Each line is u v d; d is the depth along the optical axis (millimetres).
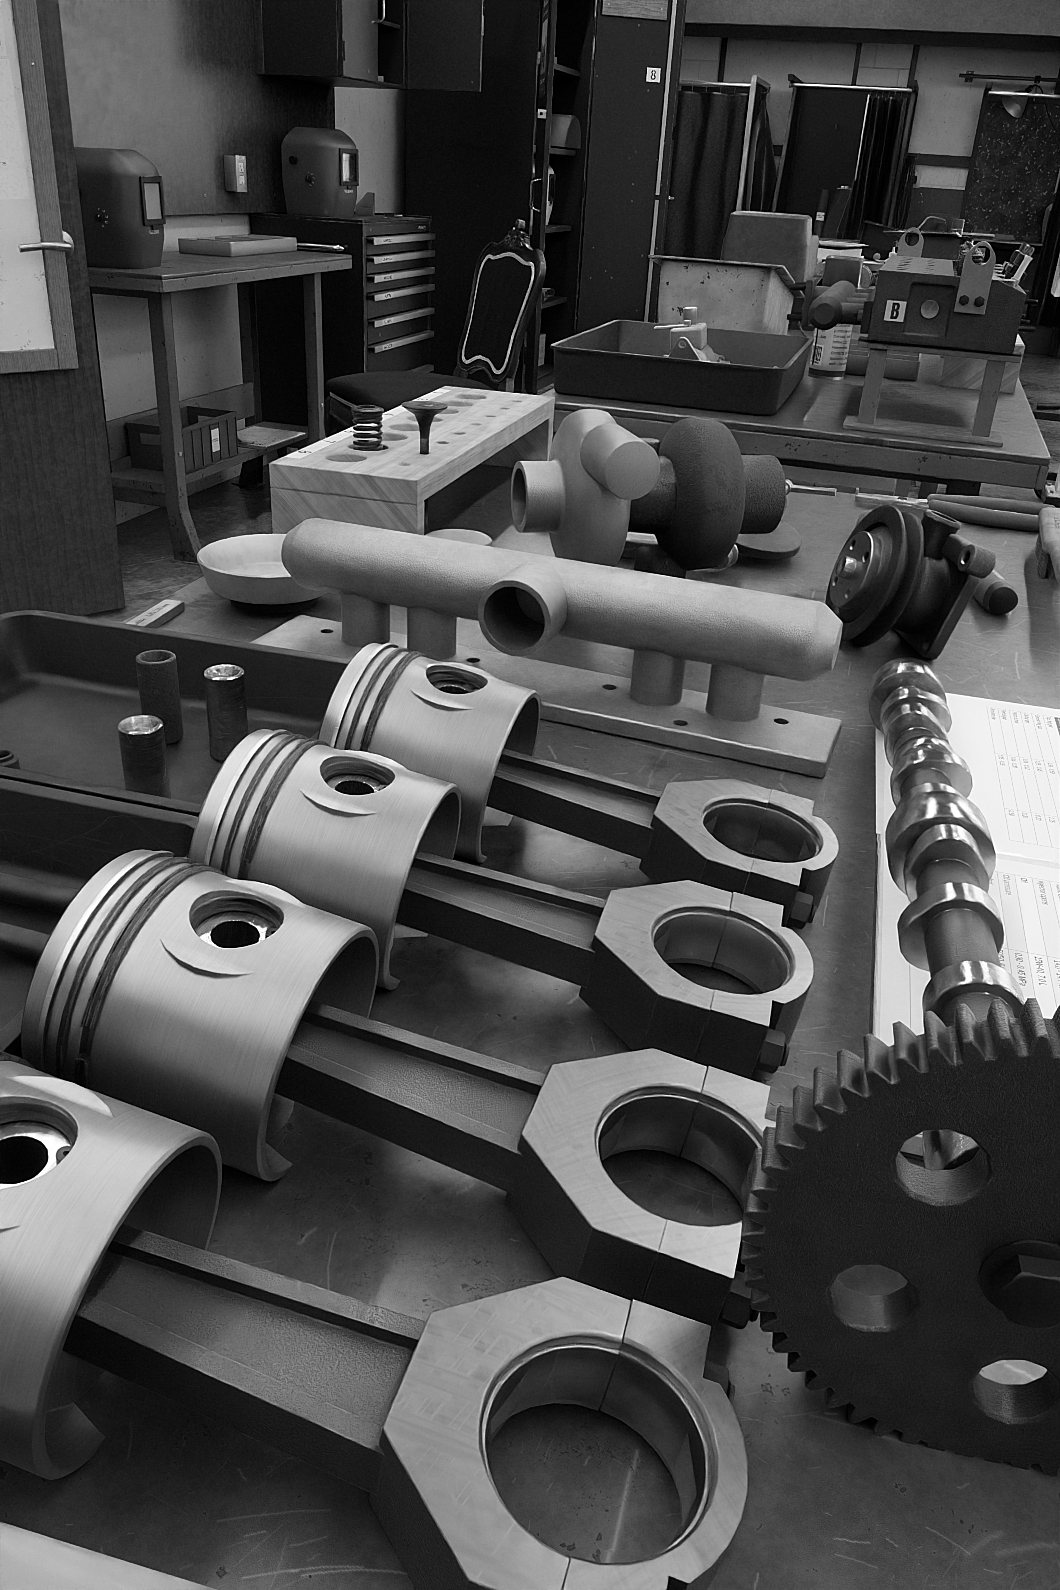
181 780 634
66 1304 266
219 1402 290
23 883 513
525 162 5214
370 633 791
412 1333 306
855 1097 283
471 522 1130
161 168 3754
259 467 4544
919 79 9358
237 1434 315
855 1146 289
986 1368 345
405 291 4652
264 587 845
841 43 9407
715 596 693
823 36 9317
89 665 729
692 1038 440
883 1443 323
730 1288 338
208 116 3936
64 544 3065
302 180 4311
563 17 5694
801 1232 303
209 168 3999
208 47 3862
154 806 526
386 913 448
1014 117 9145
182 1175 345
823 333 2063
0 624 715
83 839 529
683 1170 409
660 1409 307
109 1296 305
